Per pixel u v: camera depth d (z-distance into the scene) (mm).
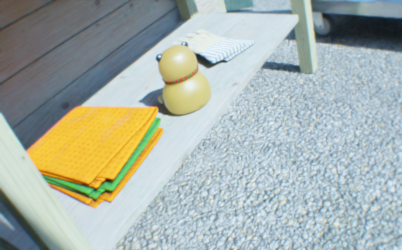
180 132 799
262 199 879
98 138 767
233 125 1156
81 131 812
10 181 413
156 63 1141
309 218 796
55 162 735
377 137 940
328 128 1023
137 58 1220
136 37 1286
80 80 1112
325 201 821
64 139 803
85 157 722
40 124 1015
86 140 774
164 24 1399
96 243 598
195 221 879
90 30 1117
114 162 686
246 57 1009
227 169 999
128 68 1171
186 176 1020
